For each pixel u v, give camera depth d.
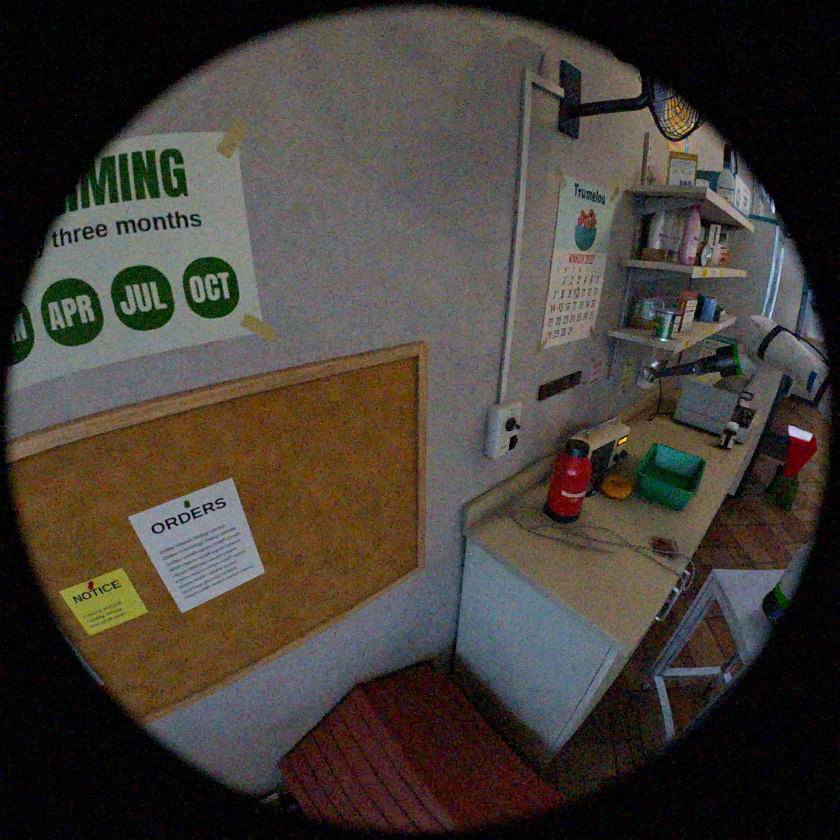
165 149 0.347
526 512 1.047
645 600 0.763
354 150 0.484
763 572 0.992
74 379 0.371
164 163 0.352
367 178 0.512
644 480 1.069
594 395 1.298
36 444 0.345
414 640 1.090
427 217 0.601
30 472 0.352
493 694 1.143
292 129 0.424
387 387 0.658
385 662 1.030
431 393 0.756
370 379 0.628
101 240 0.340
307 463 0.605
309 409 0.573
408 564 0.896
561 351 1.037
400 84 0.484
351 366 0.585
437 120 0.544
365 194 0.520
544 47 0.613
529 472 1.109
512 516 1.026
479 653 1.137
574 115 0.708
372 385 0.635
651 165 1.035
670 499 1.031
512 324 0.829
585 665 0.778
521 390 0.972
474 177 0.631
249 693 0.721
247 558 0.591
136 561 0.472
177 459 0.469
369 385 0.631
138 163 0.335
